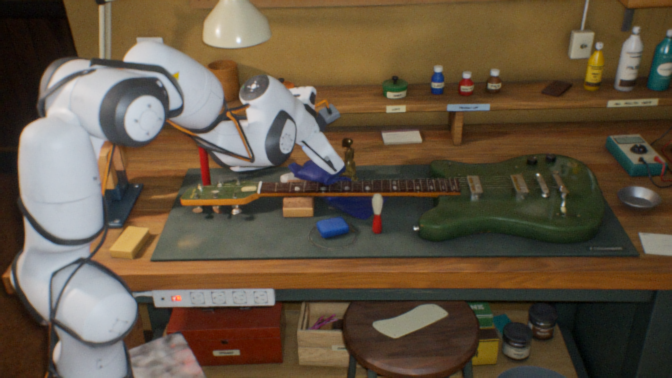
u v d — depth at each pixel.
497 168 1.677
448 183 1.601
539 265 1.432
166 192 1.733
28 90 3.467
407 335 1.633
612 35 1.868
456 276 1.429
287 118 1.378
